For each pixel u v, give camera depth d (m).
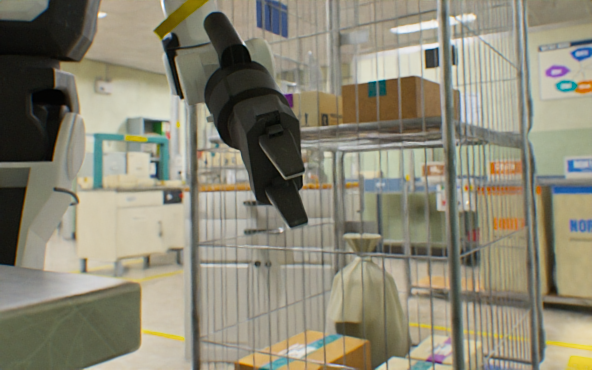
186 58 0.663
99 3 0.900
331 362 1.387
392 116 1.250
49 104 0.884
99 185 4.870
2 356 0.176
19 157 0.769
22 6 0.730
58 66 0.831
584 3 6.502
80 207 5.012
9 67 0.757
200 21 0.900
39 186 0.708
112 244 4.736
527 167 1.689
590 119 4.731
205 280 2.428
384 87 1.265
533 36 5.020
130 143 9.223
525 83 1.729
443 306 3.338
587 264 3.080
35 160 0.774
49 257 6.129
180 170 5.721
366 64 5.968
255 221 2.399
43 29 0.748
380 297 1.699
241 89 0.581
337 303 1.732
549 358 2.342
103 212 4.823
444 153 1.053
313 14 6.711
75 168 0.789
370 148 1.963
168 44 0.908
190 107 1.437
